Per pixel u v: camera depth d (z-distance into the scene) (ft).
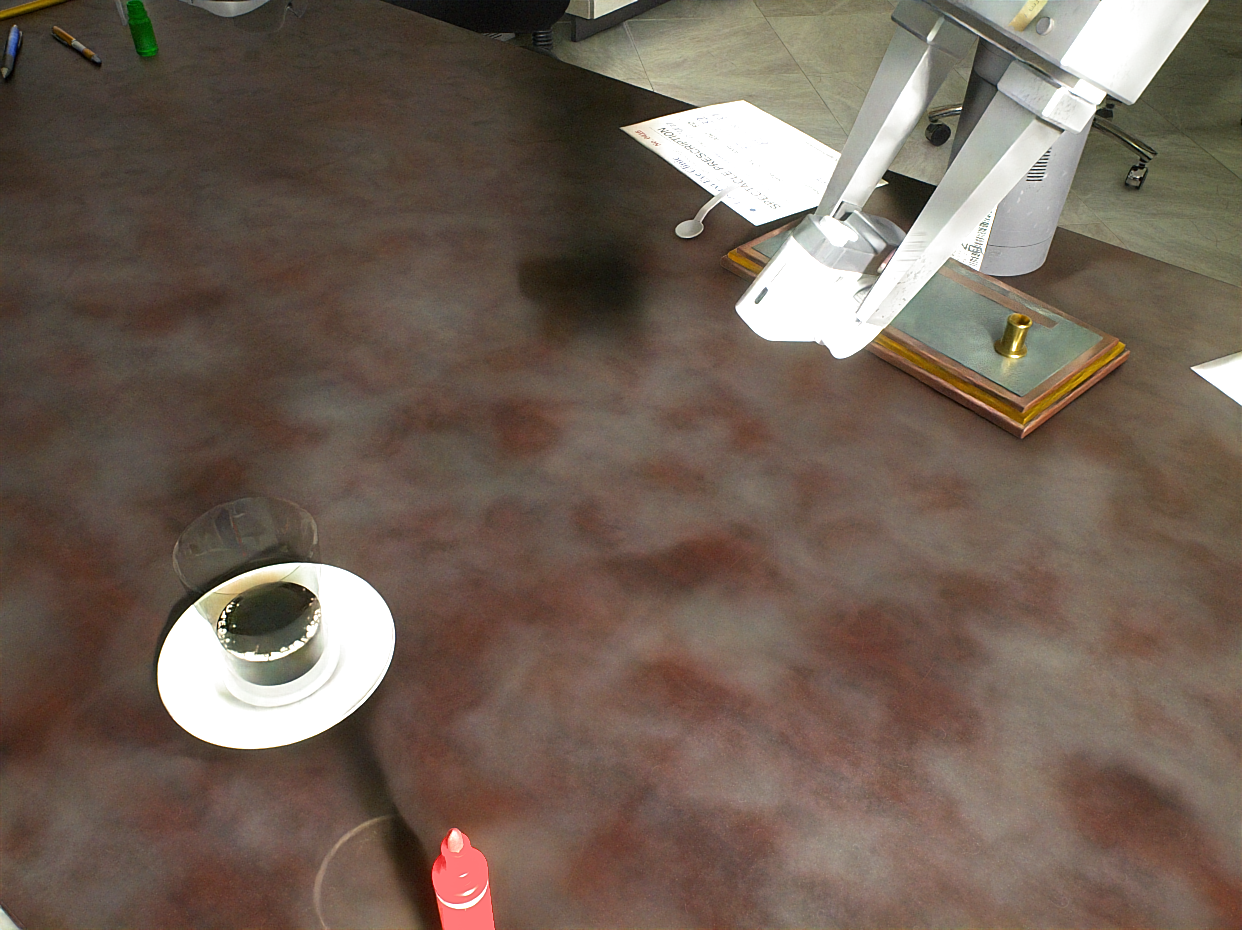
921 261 1.390
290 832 1.504
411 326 2.440
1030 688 1.728
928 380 2.317
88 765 1.574
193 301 2.490
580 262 2.669
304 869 1.464
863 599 1.860
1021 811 1.562
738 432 2.190
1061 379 2.265
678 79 9.736
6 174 2.927
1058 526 2.011
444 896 1.068
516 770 1.588
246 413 2.191
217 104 3.304
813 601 1.854
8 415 2.165
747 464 2.117
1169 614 1.855
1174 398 2.319
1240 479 2.126
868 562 1.927
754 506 2.028
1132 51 1.207
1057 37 1.185
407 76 3.508
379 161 3.048
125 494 2.003
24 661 1.711
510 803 1.548
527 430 2.176
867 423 2.224
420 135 3.182
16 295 2.488
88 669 1.703
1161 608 1.865
